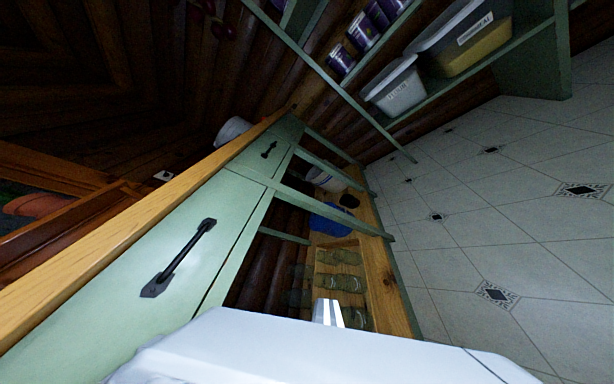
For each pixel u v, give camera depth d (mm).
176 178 247
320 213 514
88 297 151
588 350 283
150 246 200
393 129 951
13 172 512
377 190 973
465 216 546
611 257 317
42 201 429
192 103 966
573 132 470
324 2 548
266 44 680
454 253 508
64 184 565
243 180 367
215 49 731
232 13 614
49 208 421
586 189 390
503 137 609
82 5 666
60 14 677
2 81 635
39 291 125
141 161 745
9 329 110
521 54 518
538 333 326
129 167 700
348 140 1064
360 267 607
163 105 1007
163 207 212
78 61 853
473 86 731
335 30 627
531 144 529
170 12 631
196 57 754
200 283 207
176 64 795
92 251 153
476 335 382
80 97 775
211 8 572
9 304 115
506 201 489
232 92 888
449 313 437
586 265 332
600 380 263
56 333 132
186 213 250
